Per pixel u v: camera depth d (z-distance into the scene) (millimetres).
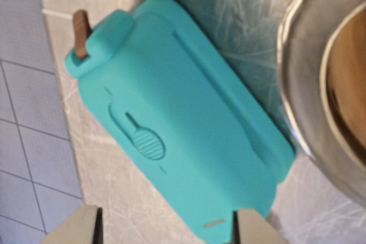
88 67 349
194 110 344
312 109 216
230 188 350
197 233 379
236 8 340
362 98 224
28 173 2314
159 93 338
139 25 346
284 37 205
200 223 373
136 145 362
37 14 1855
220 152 347
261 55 349
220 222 364
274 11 329
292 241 417
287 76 213
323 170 228
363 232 383
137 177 455
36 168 2275
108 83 345
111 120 360
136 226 487
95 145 457
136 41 340
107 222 501
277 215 411
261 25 338
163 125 344
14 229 2569
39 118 2115
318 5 193
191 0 351
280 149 367
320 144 222
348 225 386
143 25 345
